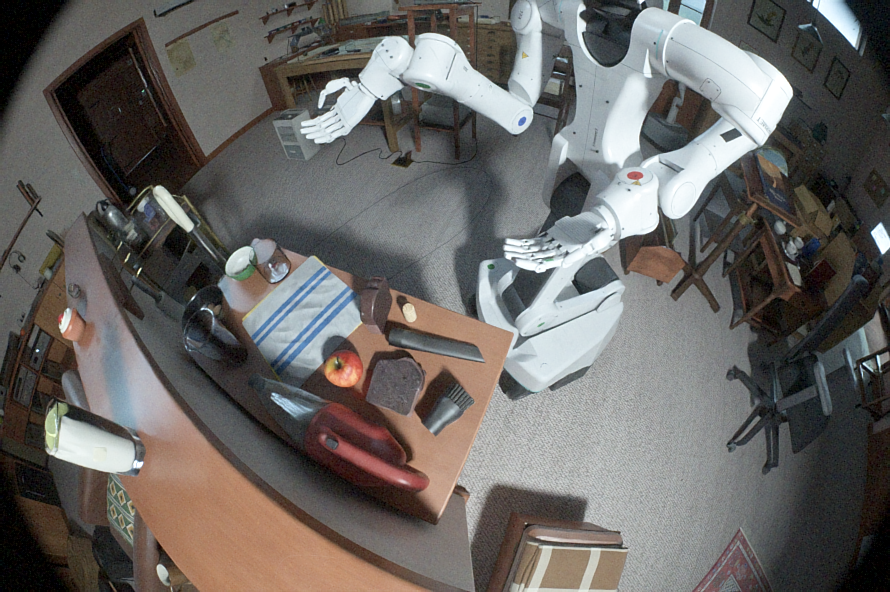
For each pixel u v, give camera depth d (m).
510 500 1.014
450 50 0.395
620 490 0.987
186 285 1.387
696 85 0.221
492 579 0.747
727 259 1.675
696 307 1.462
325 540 0.184
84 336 0.275
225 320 0.560
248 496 0.196
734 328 1.365
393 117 2.052
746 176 0.829
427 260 1.670
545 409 1.220
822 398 0.473
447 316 0.604
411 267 1.646
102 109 2.054
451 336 0.581
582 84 0.409
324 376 0.537
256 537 0.174
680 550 0.754
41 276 0.785
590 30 0.326
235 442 0.322
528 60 0.502
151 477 0.181
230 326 0.595
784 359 0.882
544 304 0.910
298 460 0.446
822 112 1.122
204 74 1.993
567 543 0.631
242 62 2.388
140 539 0.334
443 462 0.454
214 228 1.947
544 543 0.625
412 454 0.462
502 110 0.575
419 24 2.741
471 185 2.028
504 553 0.777
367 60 1.627
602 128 0.427
